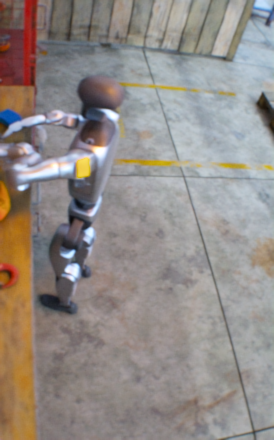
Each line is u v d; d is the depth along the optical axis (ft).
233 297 7.562
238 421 6.114
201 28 12.121
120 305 7.048
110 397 6.041
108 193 8.565
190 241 8.191
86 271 7.146
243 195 9.303
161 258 7.810
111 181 8.790
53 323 6.617
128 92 10.947
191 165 9.579
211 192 9.158
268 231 8.764
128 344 6.635
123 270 7.492
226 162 9.905
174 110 10.822
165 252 7.913
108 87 3.617
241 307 7.457
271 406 6.348
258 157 10.290
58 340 6.455
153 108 10.699
